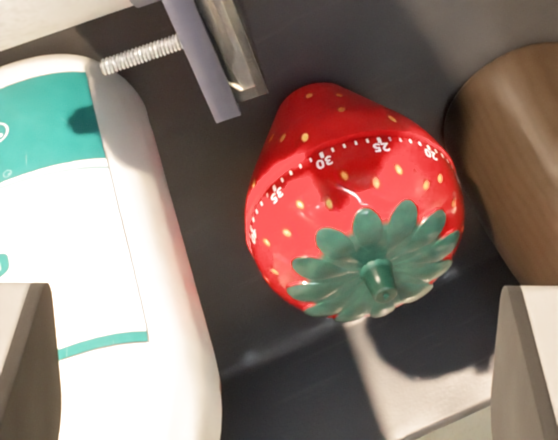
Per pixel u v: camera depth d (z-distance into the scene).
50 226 0.304
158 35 0.356
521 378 0.139
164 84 0.369
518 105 0.384
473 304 0.460
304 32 0.370
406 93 0.400
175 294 0.302
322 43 0.375
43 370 0.148
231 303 0.451
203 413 0.289
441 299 0.465
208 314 0.452
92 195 0.310
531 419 0.133
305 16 0.366
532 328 0.142
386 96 0.399
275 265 0.349
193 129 0.385
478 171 0.389
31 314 0.143
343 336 0.470
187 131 0.385
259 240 0.351
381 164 0.339
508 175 0.377
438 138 0.420
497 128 0.385
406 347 0.459
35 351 0.143
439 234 0.350
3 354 0.136
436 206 0.345
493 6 0.384
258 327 0.465
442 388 0.445
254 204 0.353
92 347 0.281
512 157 0.378
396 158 0.341
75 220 0.305
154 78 0.367
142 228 0.310
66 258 0.297
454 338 0.455
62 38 0.347
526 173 0.373
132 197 0.316
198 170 0.399
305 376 0.466
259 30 0.365
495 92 0.391
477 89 0.396
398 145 0.345
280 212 0.343
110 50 0.355
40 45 0.347
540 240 0.366
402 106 0.404
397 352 0.459
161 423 0.278
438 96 0.405
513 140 0.379
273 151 0.354
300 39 0.372
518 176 0.375
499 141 0.383
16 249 0.302
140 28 0.352
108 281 0.293
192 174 0.399
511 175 0.377
